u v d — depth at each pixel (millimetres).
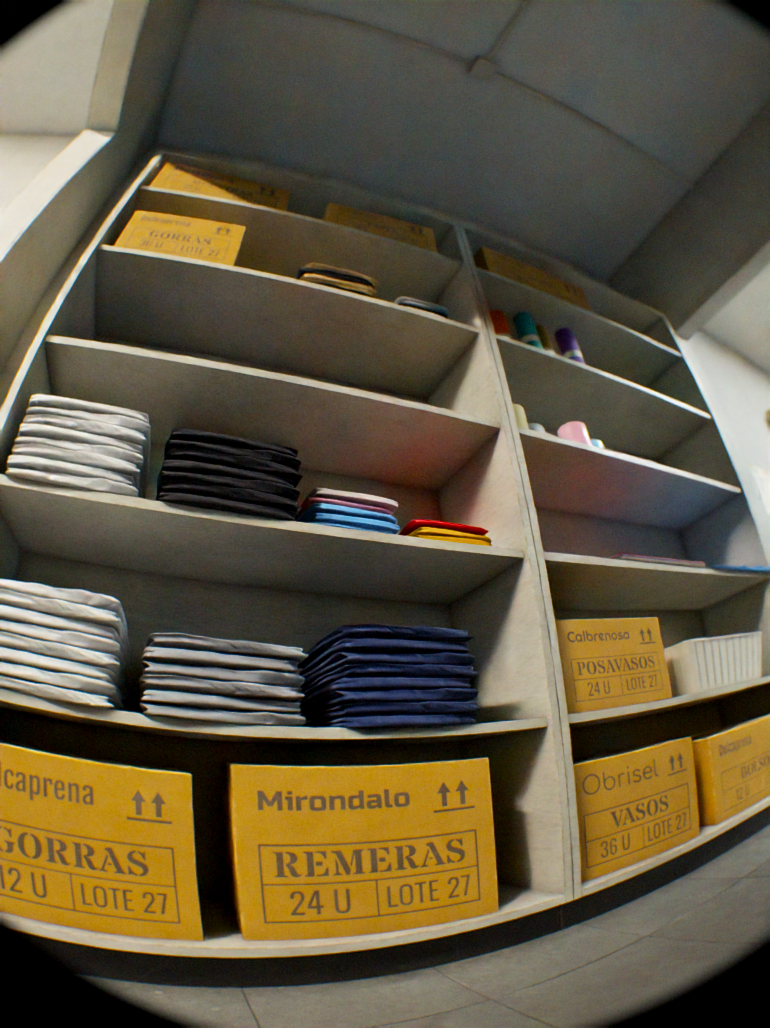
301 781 664
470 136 1963
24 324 1136
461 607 1201
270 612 1072
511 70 1647
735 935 410
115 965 395
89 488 737
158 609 976
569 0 1298
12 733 716
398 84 1720
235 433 1140
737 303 2811
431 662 826
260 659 723
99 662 616
